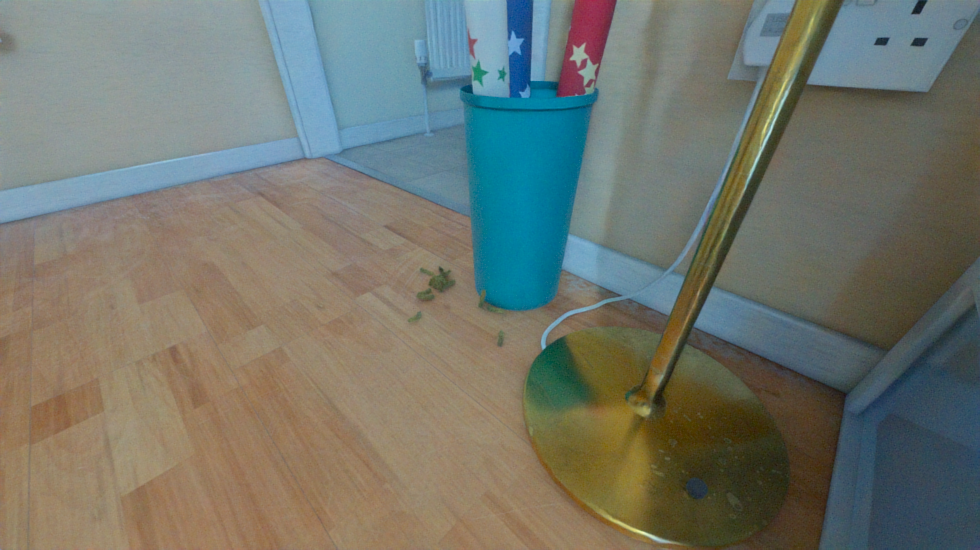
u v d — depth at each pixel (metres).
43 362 0.477
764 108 0.216
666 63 0.421
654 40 0.419
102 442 0.382
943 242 0.330
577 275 0.637
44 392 0.436
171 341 0.510
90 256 0.710
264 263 0.684
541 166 0.416
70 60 0.824
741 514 0.309
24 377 0.455
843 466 0.347
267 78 1.110
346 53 1.242
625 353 0.462
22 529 0.312
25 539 0.306
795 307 0.436
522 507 0.328
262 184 1.049
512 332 0.521
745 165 0.234
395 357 0.482
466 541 0.306
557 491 0.339
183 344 0.505
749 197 0.244
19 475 0.352
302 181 1.068
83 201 0.922
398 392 0.435
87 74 0.850
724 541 0.294
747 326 0.472
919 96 0.304
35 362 0.477
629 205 0.528
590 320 0.542
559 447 0.361
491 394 0.432
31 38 0.773
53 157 0.865
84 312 0.564
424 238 0.763
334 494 0.338
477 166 0.447
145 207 0.914
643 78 0.444
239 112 1.095
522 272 0.510
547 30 0.494
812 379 0.446
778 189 0.399
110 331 0.527
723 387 0.419
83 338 0.515
